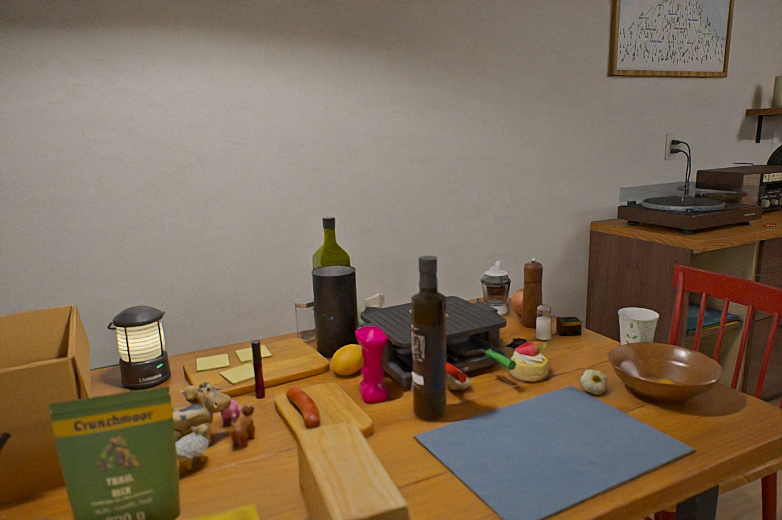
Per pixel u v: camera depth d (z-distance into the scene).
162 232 1.667
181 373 1.211
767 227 2.140
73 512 0.711
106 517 0.708
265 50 1.698
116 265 1.629
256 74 1.699
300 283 1.890
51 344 1.051
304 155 1.812
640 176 2.503
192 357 1.297
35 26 1.438
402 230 2.023
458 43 1.979
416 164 1.997
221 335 1.805
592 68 2.266
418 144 1.986
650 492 0.773
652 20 2.344
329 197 1.877
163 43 1.574
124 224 1.618
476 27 1.999
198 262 1.729
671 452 0.855
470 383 1.118
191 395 0.956
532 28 2.103
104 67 1.522
